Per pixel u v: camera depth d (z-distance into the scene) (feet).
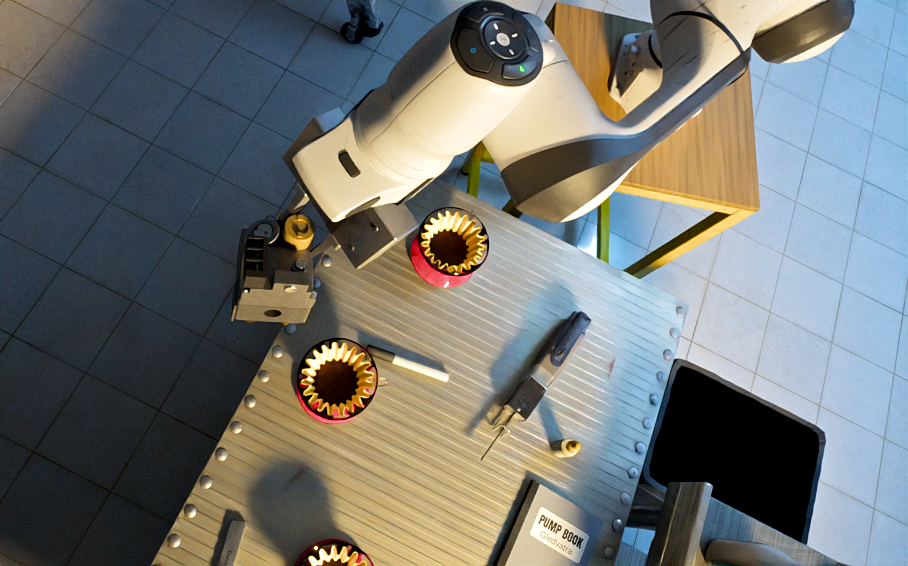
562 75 1.800
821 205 7.508
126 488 5.448
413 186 1.877
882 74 8.354
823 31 2.360
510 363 3.665
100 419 5.597
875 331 7.048
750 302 6.939
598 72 4.460
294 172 2.230
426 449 3.437
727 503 4.679
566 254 3.952
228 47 7.035
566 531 3.368
